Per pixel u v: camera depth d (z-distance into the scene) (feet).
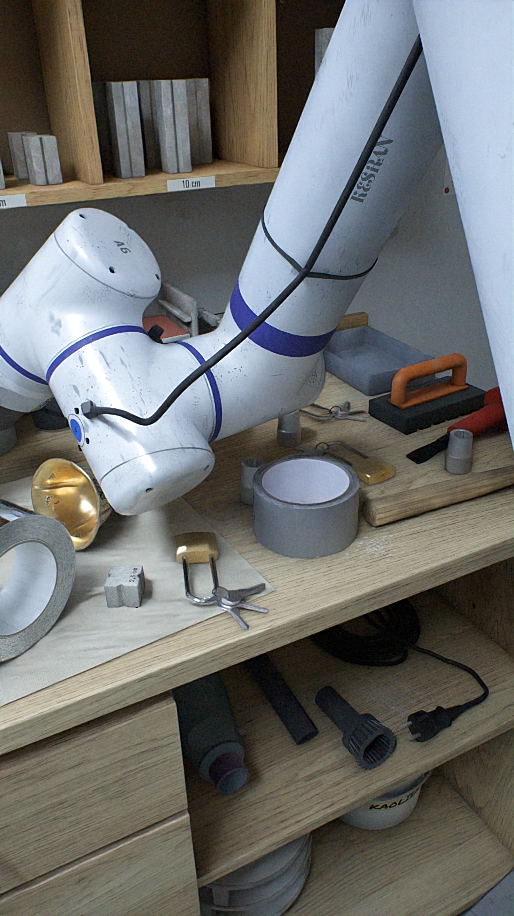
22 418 3.303
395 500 2.442
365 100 1.457
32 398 2.251
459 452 2.703
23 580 2.040
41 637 1.993
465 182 0.766
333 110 1.513
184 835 2.285
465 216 0.798
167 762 2.105
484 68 0.678
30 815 1.942
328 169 1.591
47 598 1.985
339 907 3.693
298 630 2.078
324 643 3.604
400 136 1.496
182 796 2.201
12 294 2.074
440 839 4.002
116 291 1.950
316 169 1.610
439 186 3.950
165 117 2.716
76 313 1.983
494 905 1.712
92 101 2.489
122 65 2.961
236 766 2.701
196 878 2.414
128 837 2.192
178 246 3.412
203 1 3.000
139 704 2.020
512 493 2.612
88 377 1.946
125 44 2.934
